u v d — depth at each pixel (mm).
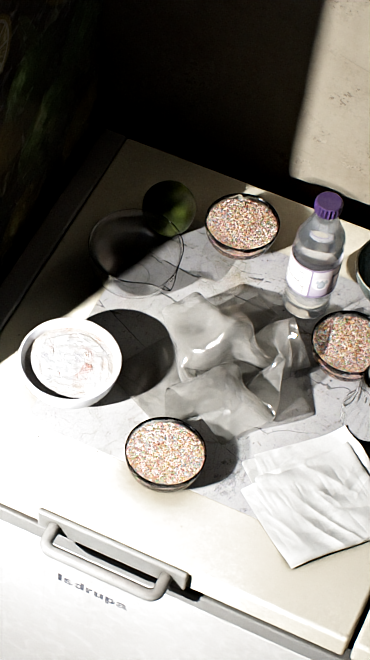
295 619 2071
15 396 2246
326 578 2099
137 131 2616
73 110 2392
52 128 2337
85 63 2358
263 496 2158
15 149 2229
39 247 2385
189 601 2171
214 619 2180
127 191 2446
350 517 2142
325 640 2073
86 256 2379
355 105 2370
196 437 2168
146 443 2163
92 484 2171
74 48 2289
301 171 2514
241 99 2463
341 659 2107
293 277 2255
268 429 2219
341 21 2272
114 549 2133
